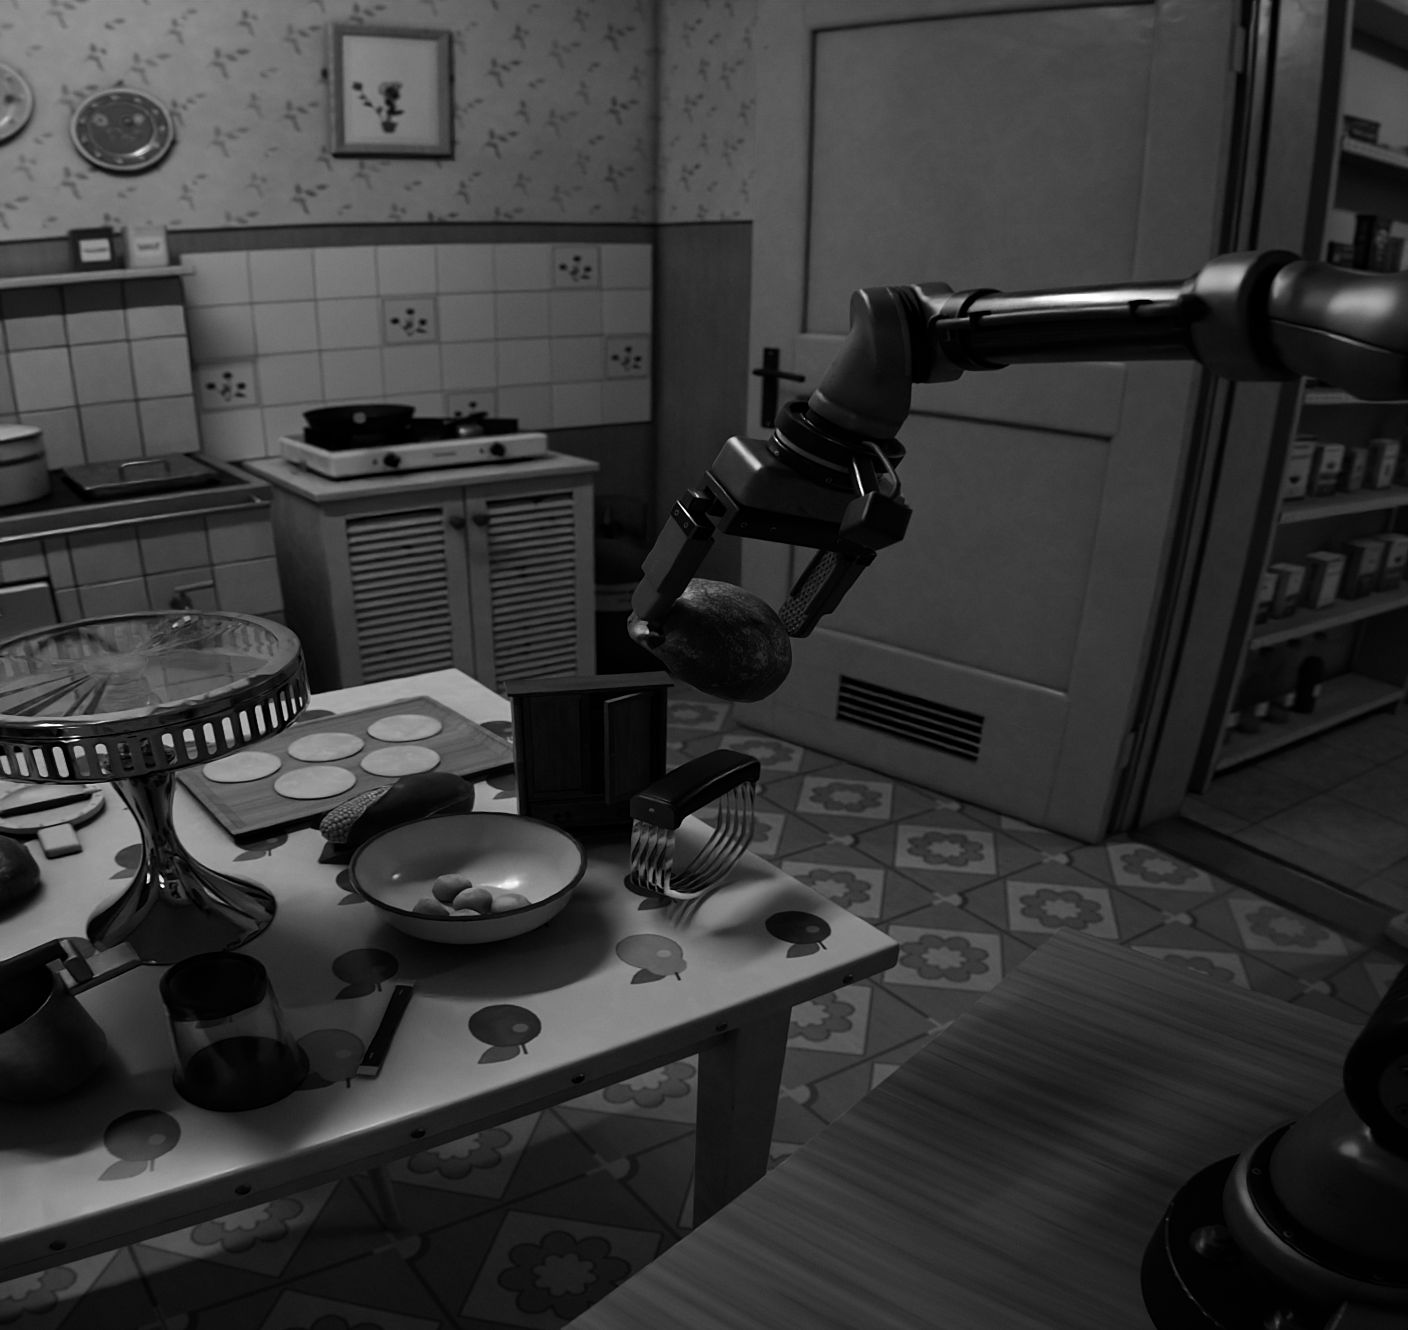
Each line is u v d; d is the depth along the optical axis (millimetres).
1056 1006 764
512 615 2795
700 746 2862
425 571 2629
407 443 2586
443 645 2734
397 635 2659
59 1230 586
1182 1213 529
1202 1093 672
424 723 1249
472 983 822
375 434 2631
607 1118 1624
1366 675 3106
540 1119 1621
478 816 958
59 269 2382
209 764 1149
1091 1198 594
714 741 2890
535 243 2936
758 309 2433
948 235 2077
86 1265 1319
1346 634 3068
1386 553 2740
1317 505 2340
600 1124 1612
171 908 852
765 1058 941
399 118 2588
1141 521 2035
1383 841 2368
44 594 2071
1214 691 2490
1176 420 1912
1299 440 2287
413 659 2710
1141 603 2097
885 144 2078
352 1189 1478
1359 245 2163
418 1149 804
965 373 2162
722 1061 940
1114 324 445
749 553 2729
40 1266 675
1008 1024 747
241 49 2332
